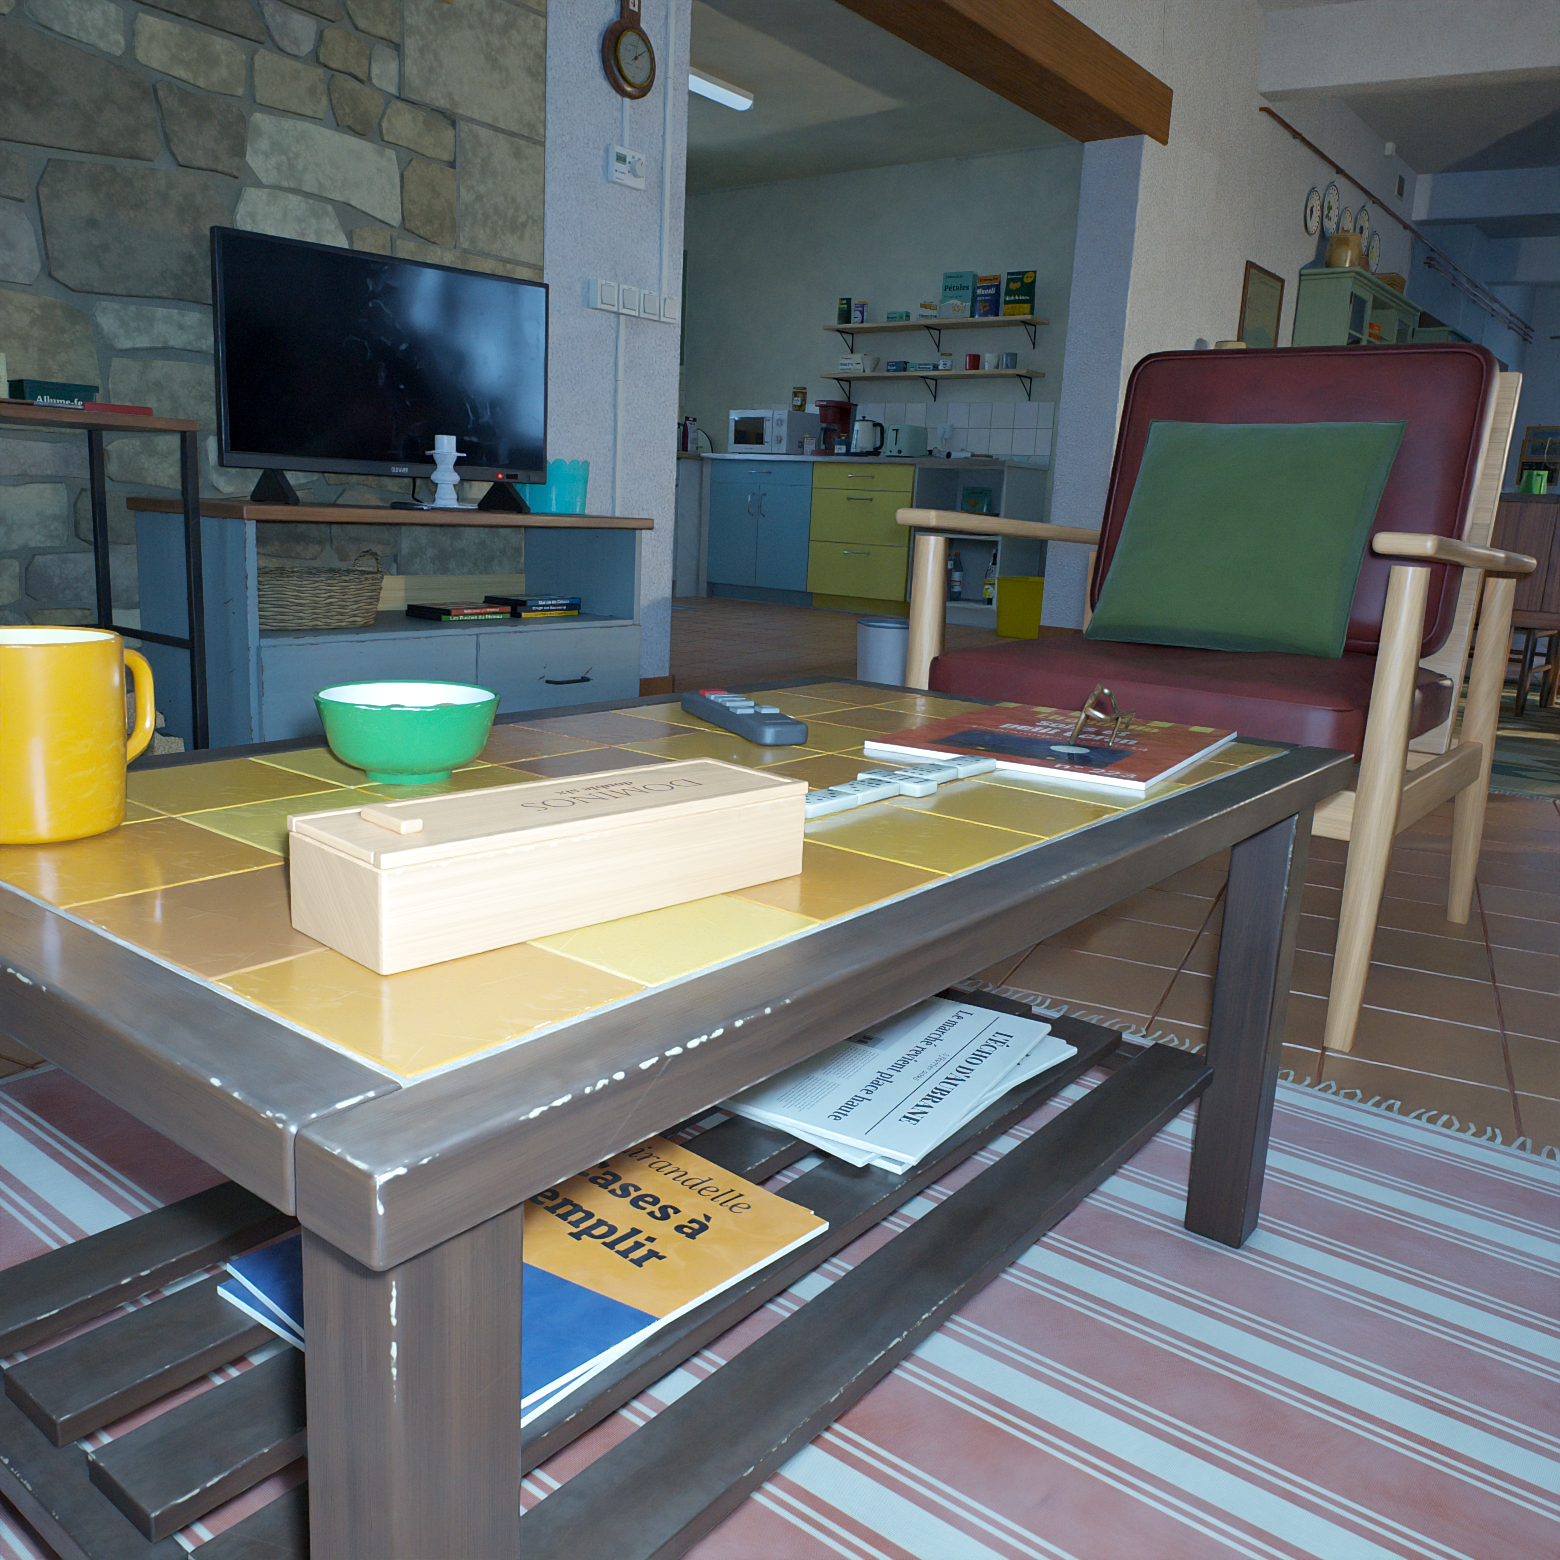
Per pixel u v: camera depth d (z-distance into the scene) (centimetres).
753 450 804.4
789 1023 47.4
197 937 50.2
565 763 86.1
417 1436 38.9
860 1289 76.5
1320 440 185.2
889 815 76.1
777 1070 47.4
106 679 62.0
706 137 730.7
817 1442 86.0
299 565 289.3
